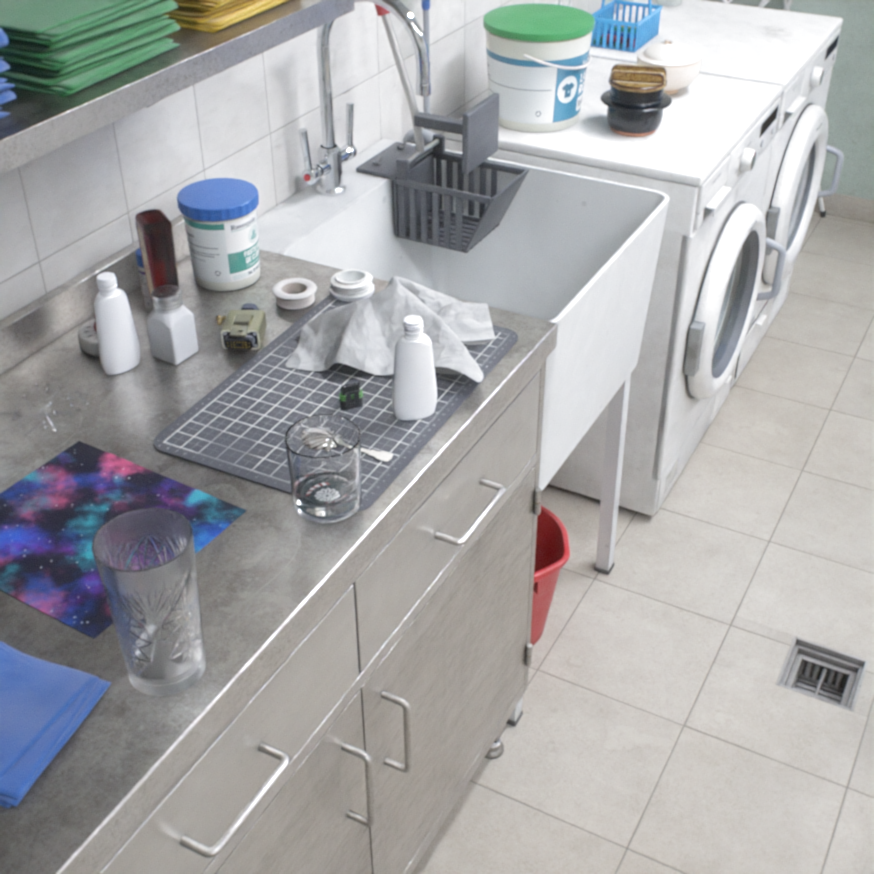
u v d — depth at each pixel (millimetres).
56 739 1017
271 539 1252
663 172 2224
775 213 2852
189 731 1038
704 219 2309
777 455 2902
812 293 3600
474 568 1645
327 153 2013
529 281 2273
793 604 2461
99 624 1145
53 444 1398
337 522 1275
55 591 1184
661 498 2682
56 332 1600
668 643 2369
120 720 1046
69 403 1472
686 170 2219
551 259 2227
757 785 2079
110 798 977
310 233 1928
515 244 2249
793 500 2753
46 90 1178
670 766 2114
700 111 2486
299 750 1293
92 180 1615
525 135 2373
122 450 1388
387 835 1622
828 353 3305
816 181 3180
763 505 2737
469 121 1992
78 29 1165
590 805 2045
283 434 1410
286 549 1238
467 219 2235
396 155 2183
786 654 2343
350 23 2085
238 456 1373
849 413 3054
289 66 1955
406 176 2092
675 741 2162
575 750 2145
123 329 1502
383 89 2250
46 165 1532
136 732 1035
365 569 1320
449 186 2231
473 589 1666
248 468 1353
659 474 2598
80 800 975
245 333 1554
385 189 2111
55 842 941
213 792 1139
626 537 2644
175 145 1751
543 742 2160
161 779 1018
